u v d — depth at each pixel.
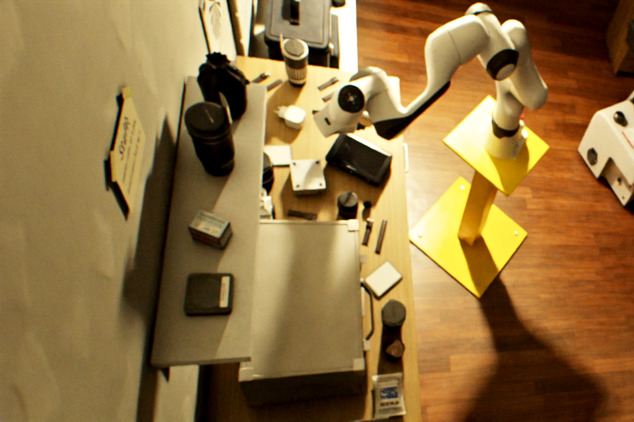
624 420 2.714
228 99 1.173
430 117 3.067
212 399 1.390
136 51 0.932
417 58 3.219
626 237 3.237
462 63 1.607
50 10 0.652
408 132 2.966
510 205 3.016
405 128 1.591
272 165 1.625
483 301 2.701
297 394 1.421
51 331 0.647
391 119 1.549
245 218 1.141
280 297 1.388
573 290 2.932
